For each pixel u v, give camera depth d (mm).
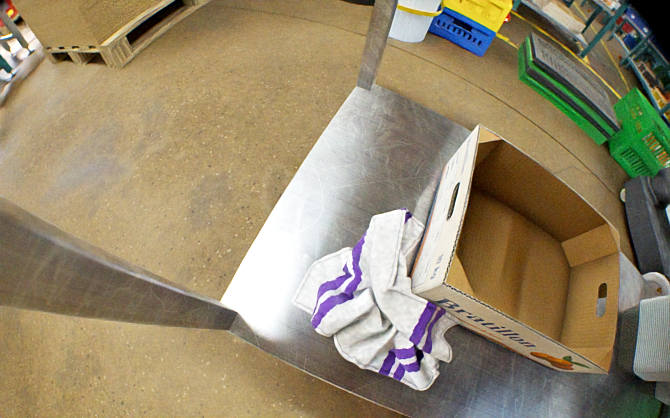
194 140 728
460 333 445
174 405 570
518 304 457
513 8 1217
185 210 678
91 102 765
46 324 581
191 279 640
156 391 574
